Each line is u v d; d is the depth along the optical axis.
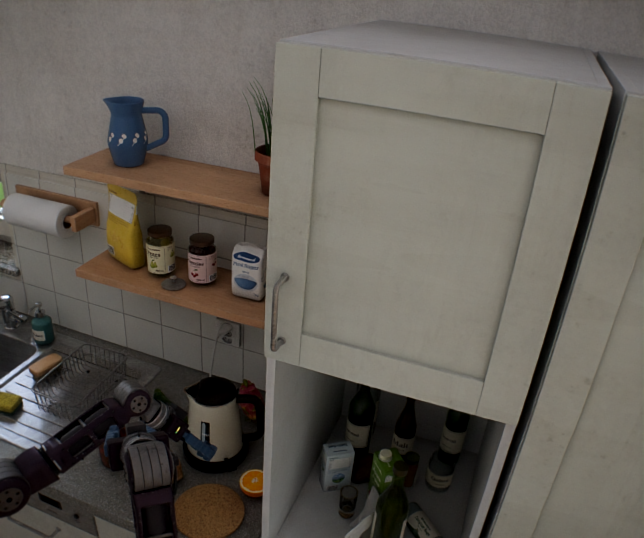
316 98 0.851
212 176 1.541
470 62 0.794
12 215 1.800
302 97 0.858
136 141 1.523
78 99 1.700
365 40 0.915
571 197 0.787
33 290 2.108
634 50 1.173
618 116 0.742
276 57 0.845
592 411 0.919
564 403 0.921
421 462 1.676
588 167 0.763
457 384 0.975
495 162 0.811
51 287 2.066
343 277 0.972
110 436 1.063
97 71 1.638
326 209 0.930
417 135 0.833
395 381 1.014
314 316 1.024
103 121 1.702
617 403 0.898
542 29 1.220
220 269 1.751
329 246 0.956
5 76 1.758
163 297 1.609
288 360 1.075
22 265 2.073
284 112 0.877
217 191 1.449
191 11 1.469
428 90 0.793
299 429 1.394
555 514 1.029
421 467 1.659
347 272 0.965
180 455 1.637
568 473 0.983
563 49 1.122
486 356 0.943
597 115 0.732
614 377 0.882
